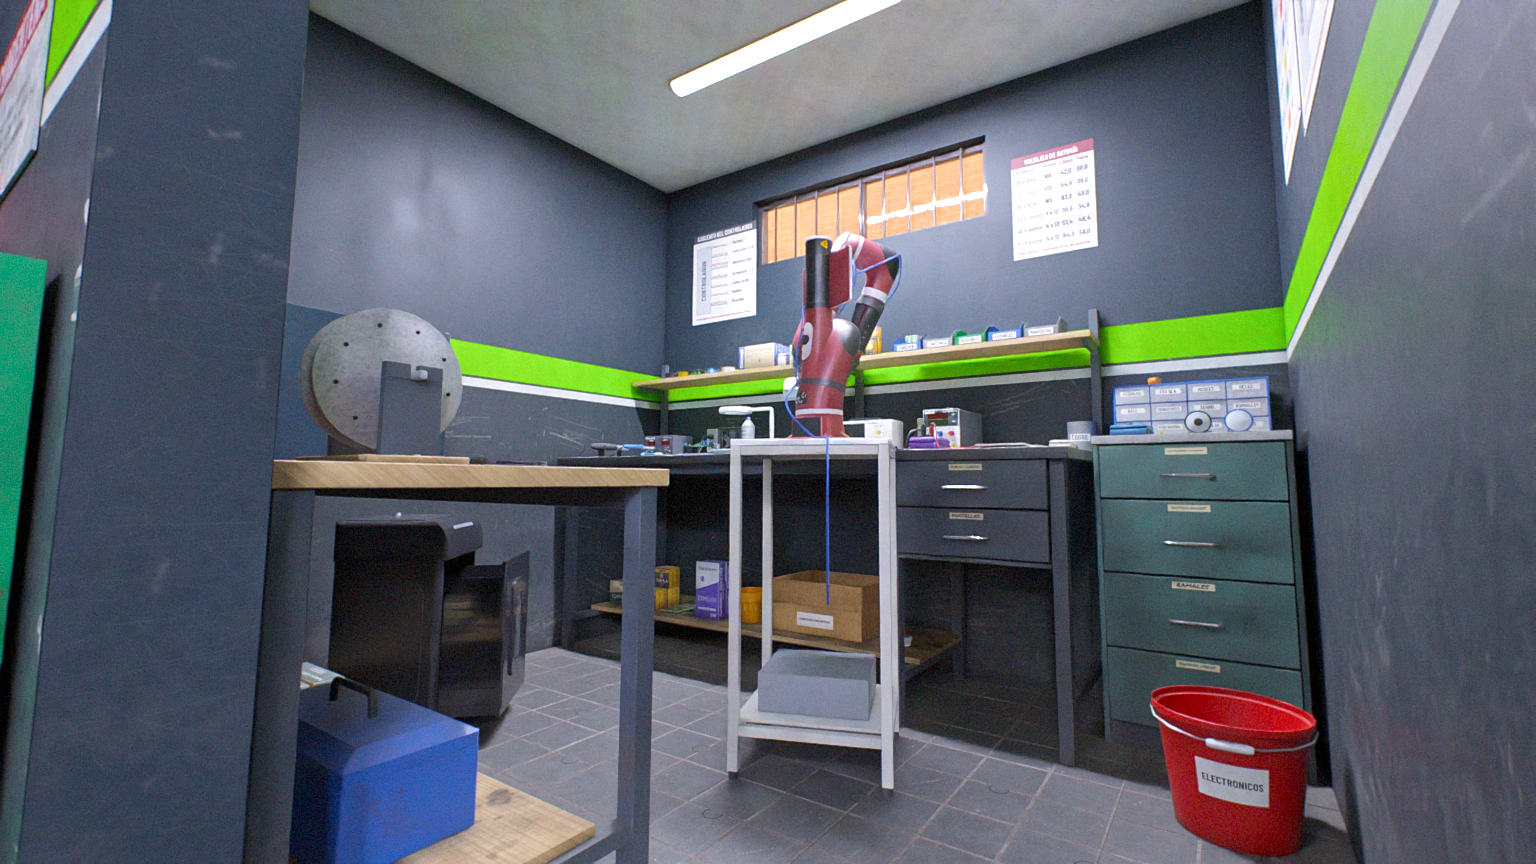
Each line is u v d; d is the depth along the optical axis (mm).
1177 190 2316
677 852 1345
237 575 609
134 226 563
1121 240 2405
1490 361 511
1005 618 2524
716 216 3542
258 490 626
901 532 2066
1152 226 2351
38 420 590
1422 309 673
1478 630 573
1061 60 2560
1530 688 476
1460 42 530
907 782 1662
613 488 1173
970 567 2616
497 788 1156
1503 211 471
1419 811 811
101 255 546
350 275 2367
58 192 629
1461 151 543
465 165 2755
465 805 1020
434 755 985
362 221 2410
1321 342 1364
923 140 2887
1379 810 1063
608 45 2485
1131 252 2383
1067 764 1773
